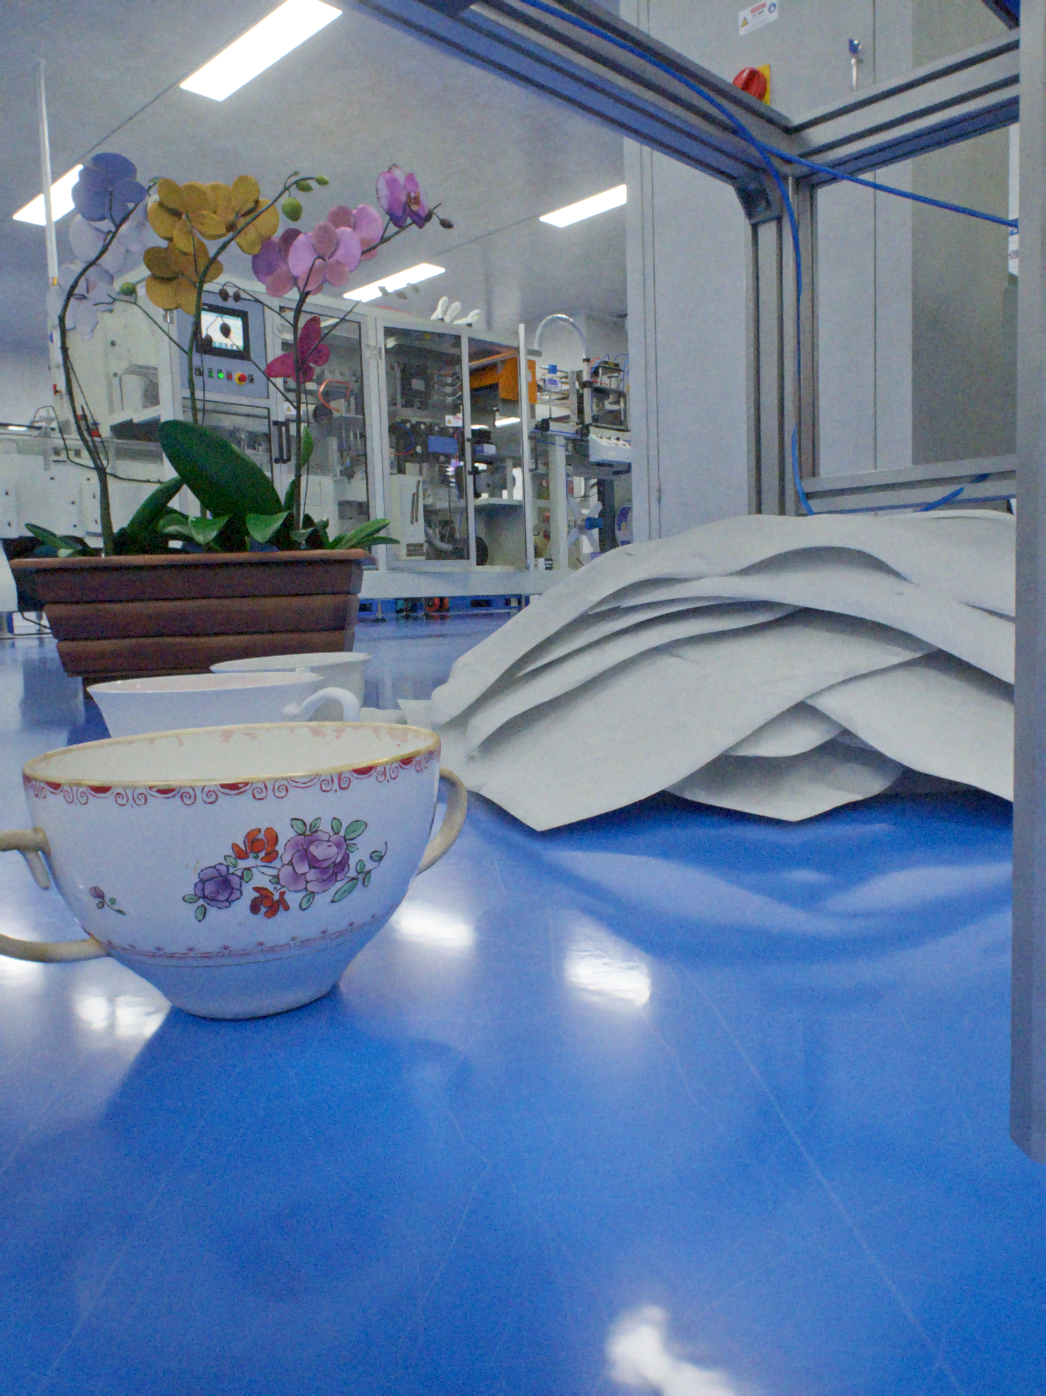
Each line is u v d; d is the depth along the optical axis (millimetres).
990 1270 147
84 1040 237
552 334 10617
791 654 491
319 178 1199
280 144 6369
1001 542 594
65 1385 131
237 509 1193
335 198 7243
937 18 1985
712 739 456
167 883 214
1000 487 987
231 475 1169
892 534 528
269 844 214
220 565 1138
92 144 6281
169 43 5193
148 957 226
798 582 508
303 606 1156
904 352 1974
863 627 509
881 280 1998
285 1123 196
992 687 484
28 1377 133
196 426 1141
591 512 7308
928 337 2013
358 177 6901
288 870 218
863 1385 127
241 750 305
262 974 232
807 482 1128
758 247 1134
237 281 5051
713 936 294
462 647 2180
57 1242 161
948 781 491
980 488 1000
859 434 2057
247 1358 135
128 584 1132
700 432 2320
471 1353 134
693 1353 133
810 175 1103
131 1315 144
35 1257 157
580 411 7320
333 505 6033
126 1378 132
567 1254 154
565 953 284
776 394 1134
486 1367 132
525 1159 180
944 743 447
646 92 921
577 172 6942
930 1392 125
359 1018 244
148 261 1225
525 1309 142
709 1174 174
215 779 210
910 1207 163
